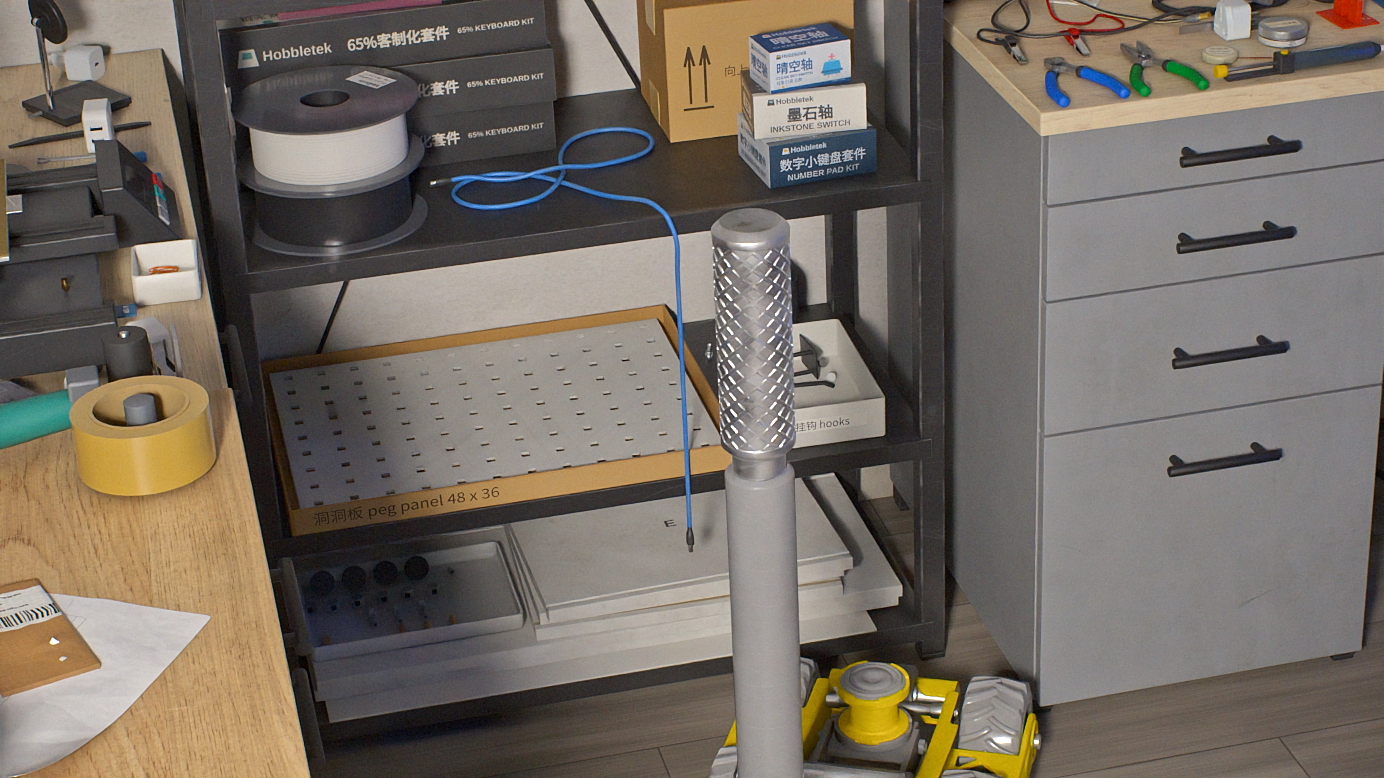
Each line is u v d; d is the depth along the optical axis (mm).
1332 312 2966
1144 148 2822
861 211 3439
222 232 2813
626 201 2965
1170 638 3106
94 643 1854
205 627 1868
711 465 3072
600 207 2953
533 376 3267
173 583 1923
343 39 2989
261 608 1887
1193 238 2883
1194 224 2876
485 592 3266
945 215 3181
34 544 1981
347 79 2945
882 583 3252
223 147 2774
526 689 3142
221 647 1844
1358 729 3093
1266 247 2910
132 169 2622
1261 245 2907
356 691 3139
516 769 3095
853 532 3364
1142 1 3054
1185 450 2999
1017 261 2944
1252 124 2841
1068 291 2875
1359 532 3105
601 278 3394
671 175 3025
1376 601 3334
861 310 3501
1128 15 3014
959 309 3181
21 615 1881
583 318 3383
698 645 3206
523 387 3242
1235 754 3060
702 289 3434
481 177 3024
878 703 2872
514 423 3197
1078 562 3030
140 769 1718
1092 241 2856
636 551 3250
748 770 2399
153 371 2331
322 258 2863
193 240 2542
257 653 1835
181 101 3167
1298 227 2909
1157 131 2817
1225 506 3044
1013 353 3005
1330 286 2951
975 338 3136
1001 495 3125
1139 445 2981
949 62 3080
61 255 2478
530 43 3050
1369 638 3261
